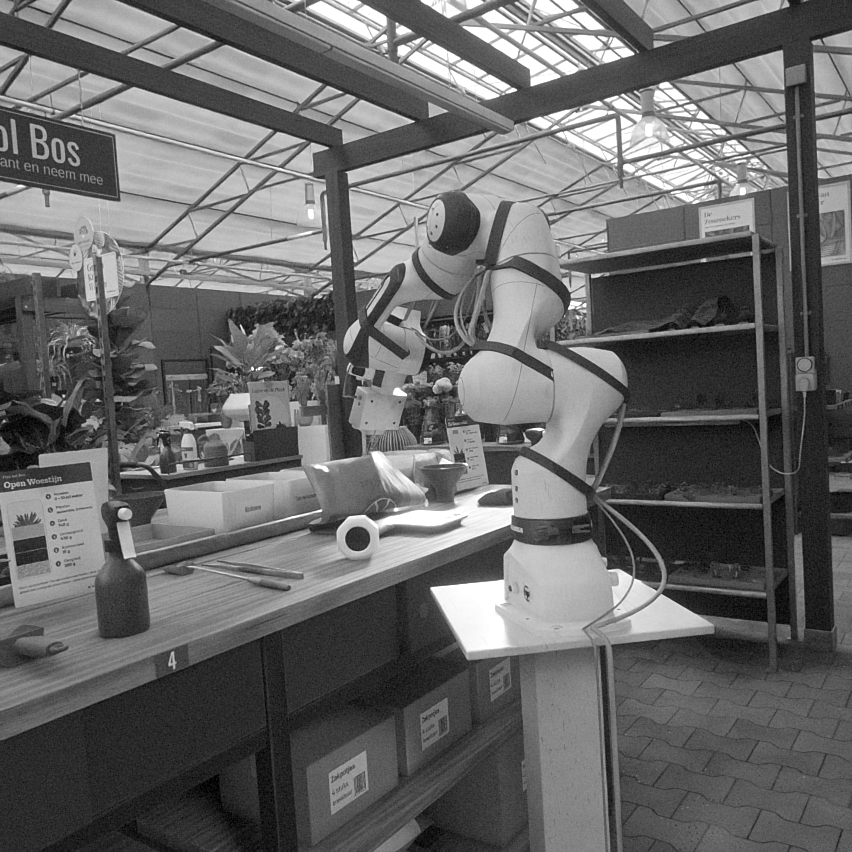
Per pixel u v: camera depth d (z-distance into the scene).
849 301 8.730
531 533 1.137
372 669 1.367
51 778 0.876
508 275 1.183
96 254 7.251
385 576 1.348
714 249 3.345
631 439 3.866
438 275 1.444
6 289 8.964
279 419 4.481
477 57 3.586
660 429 3.778
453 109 3.444
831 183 8.740
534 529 1.114
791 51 3.217
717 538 3.662
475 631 1.087
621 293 3.836
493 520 1.761
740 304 3.521
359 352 1.580
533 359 1.128
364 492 1.741
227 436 9.492
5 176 3.112
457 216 1.255
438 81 11.553
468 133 4.151
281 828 1.178
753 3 8.326
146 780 0.997
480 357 1.144
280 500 1.816
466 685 1.730
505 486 2.320
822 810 2.150
